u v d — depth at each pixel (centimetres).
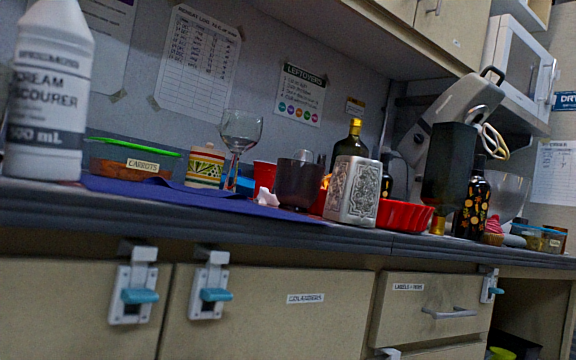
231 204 58.8
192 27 112.6
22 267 40.2
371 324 77.9
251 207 59.6
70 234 44.3
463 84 129.5
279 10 122.5
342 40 136.2
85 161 97.1
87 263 43.8
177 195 56.2
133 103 105.0
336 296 68.8
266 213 57.3
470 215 100.2
